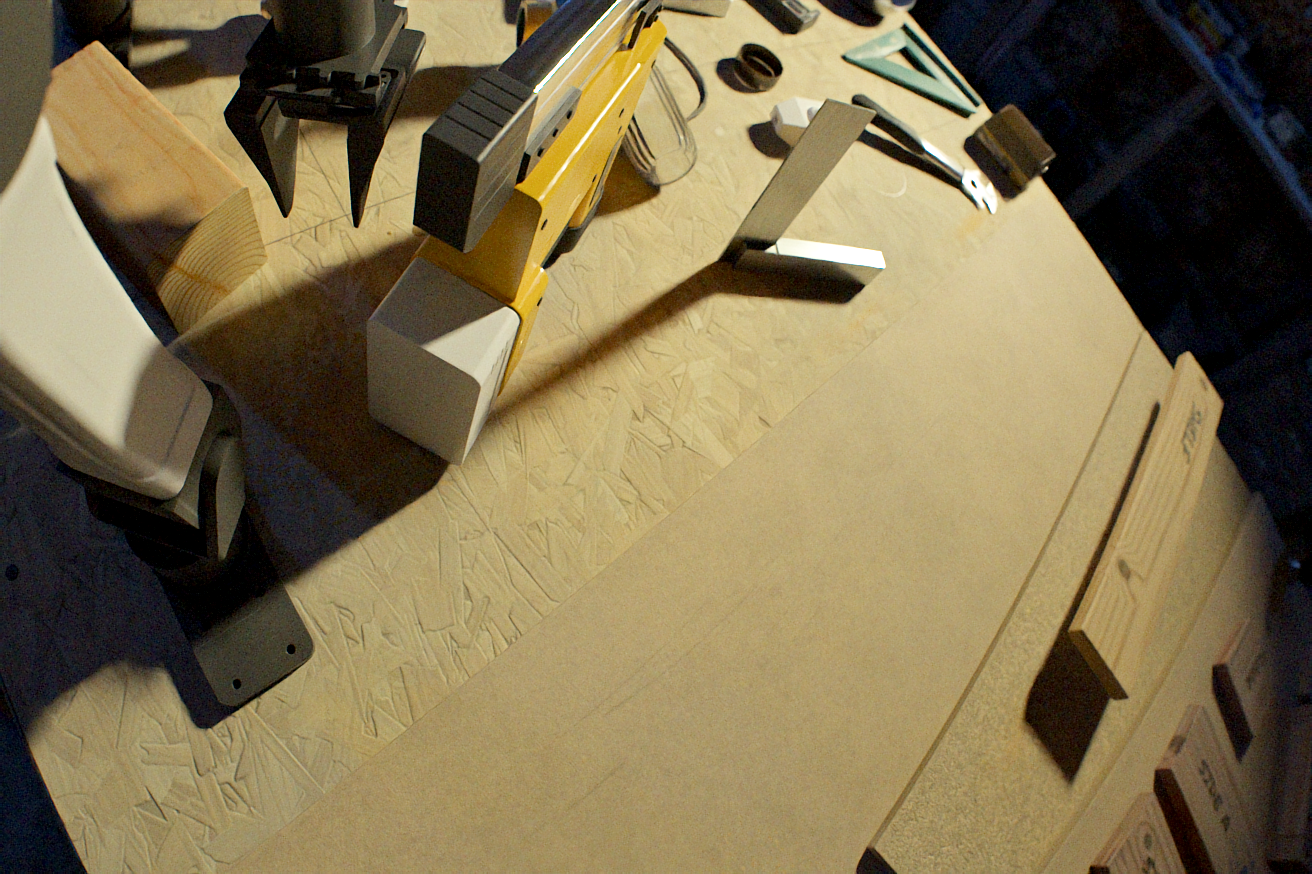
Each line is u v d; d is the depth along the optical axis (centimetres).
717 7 77.7
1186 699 61.7
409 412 43.7
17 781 92.0
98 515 30.9
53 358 17.1
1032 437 69.6
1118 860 49.2
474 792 39.8
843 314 67.1
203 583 37.2
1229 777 57.9
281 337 46.7
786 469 56.5
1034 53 269.3
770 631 50.8
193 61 51.7
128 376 22.2
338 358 47.7
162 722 35.4
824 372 63.4
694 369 58.3
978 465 64.9
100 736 33.5
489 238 36.6
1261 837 59.6
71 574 36.0
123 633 36.2
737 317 62.0
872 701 51.6
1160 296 248.1
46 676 33.3
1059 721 56.2
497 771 40.7
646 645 47.1
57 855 90.6
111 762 33.3
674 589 49.3
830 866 45.6
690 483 54.3
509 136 26.9
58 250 15.8
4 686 32.0
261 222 49.1
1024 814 51.4
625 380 55.5
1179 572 70.5
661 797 43.6
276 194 37.6
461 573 45.6
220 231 40.7
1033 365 74.1
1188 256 258.9
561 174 34.8
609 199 61.8
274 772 36.9
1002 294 76.7
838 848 46.3
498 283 39.4
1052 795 53.1
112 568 37.2
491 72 27.3
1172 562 62.3
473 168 25.4
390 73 35.7
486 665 42.9
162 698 35.9
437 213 28.1
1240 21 190.3
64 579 35.7
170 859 32.7
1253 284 246.4
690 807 44.0
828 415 60.1
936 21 291.6
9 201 12.3
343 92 32.5
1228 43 200.1
